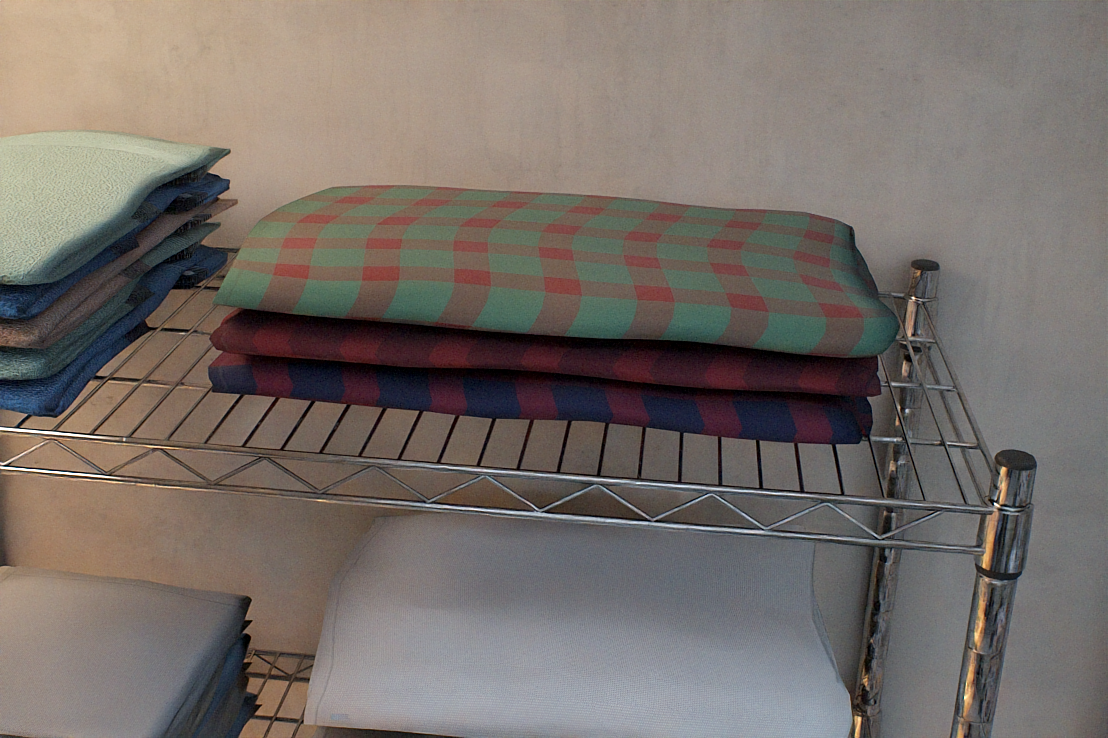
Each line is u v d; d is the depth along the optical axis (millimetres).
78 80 1353
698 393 1008
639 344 1001
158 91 1349
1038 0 1246
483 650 1098
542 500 1443
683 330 964
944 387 1124
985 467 1387
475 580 1187
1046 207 1302
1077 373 1348
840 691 1078
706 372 985
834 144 1303
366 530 1474
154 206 1140
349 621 1131
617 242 1081
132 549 1508
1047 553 1409
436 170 1347
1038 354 1346
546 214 1145
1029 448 1376
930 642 1452
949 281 1333
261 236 1086
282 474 1463
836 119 1296
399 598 1162
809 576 1233
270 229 1101
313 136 1348
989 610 942
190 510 1487
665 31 1286
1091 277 1318
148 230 1197
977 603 947
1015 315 1337
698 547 1256
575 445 1421
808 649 1128
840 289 1024
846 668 1470
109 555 1513
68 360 1022
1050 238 1311
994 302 1335
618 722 1059
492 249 1055
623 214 1155
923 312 1284
